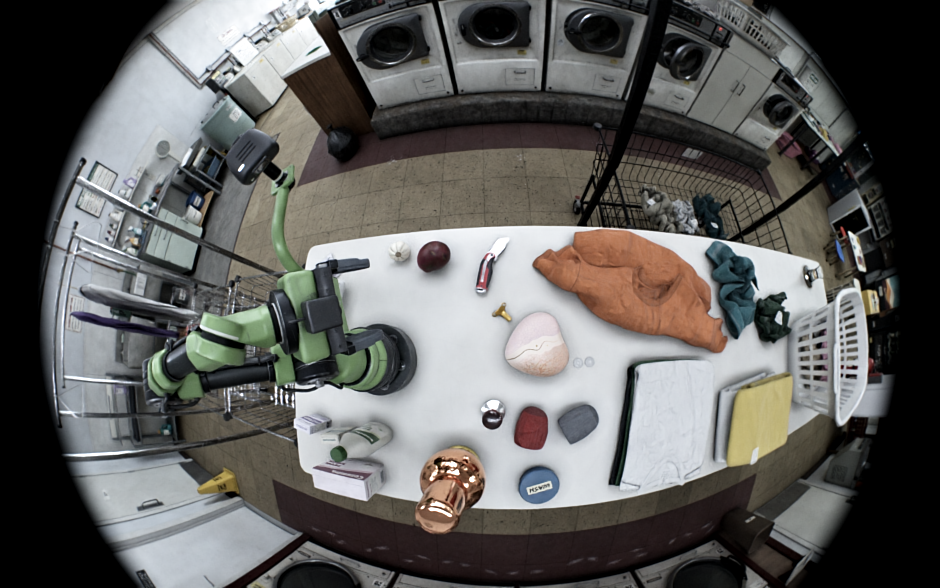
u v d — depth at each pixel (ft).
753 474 3.054
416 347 2.053
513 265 2.069
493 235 2.140
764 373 1.440
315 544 4.117
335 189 6.063
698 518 3.218
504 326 1.991
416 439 1.915
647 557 3.252
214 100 5.947
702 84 2.989
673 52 3.060
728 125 3.756
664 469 1.452
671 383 1.571
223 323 0.506
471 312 2.045
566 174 5.221
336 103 4.994
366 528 4.324
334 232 5.762
